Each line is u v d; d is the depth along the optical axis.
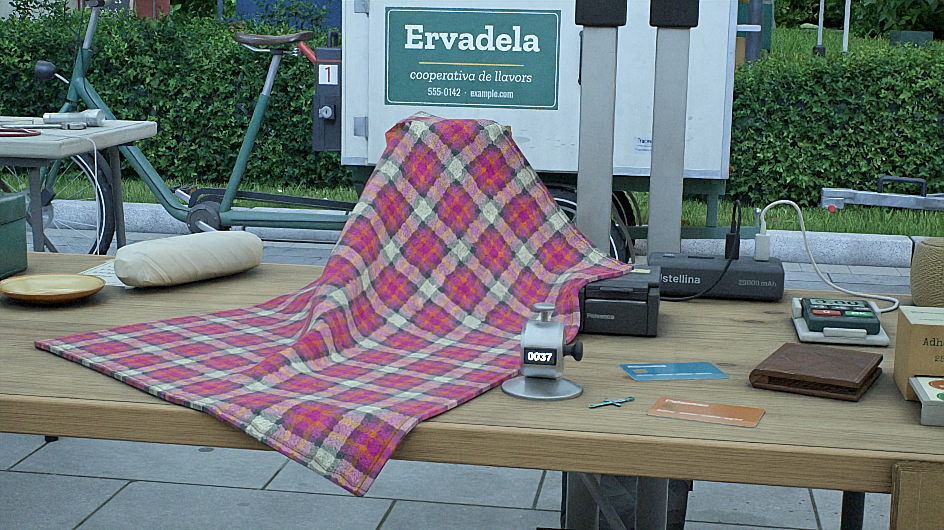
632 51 4.191
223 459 3.261
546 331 1.140
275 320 1.377
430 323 1.331
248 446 1.085
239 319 1.378
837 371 1.176
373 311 1.324
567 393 1.141
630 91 4.213
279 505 2.969
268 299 1.497
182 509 2.934
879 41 29.065
